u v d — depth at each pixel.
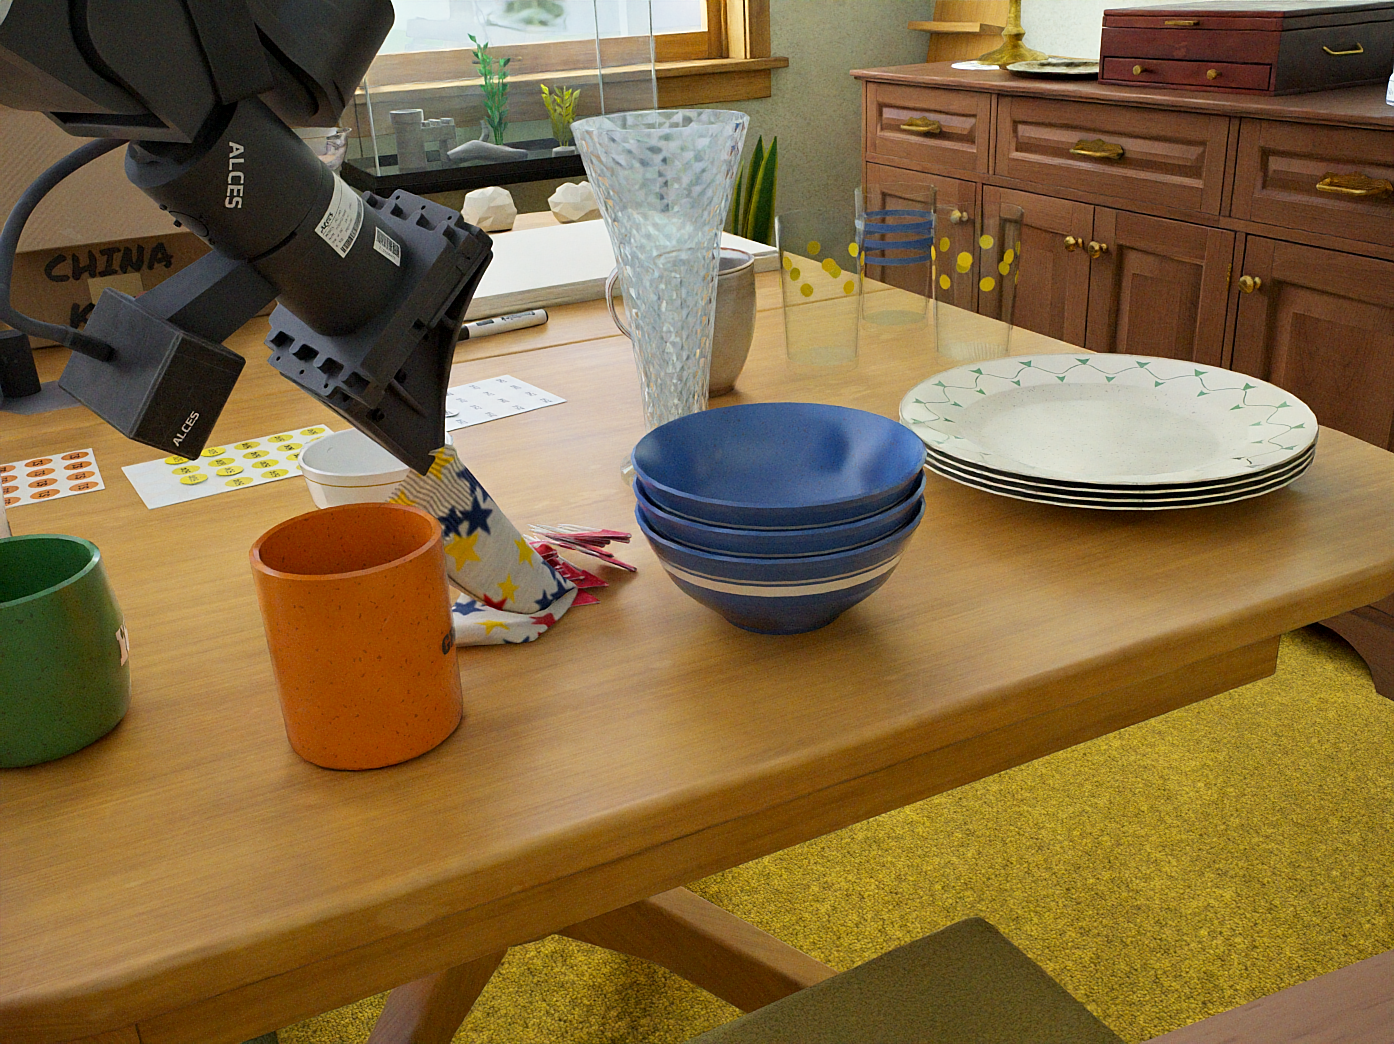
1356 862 1.638
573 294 1.350
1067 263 2.432
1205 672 0.769
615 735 0.590
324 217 0.525
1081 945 1.525
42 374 1.197
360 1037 1.446
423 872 0.506
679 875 0.640
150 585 0.762
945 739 0.604
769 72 3.240
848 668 0.635
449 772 0.568
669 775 0.558
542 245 1.536
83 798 0.563
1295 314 1.992
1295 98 1.999
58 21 0.421
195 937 0.477
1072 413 0.903
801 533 0.602
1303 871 1.627
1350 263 1.887
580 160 2.704
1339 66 2.079
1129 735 1.924
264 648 0.683
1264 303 2.038
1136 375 0.937
